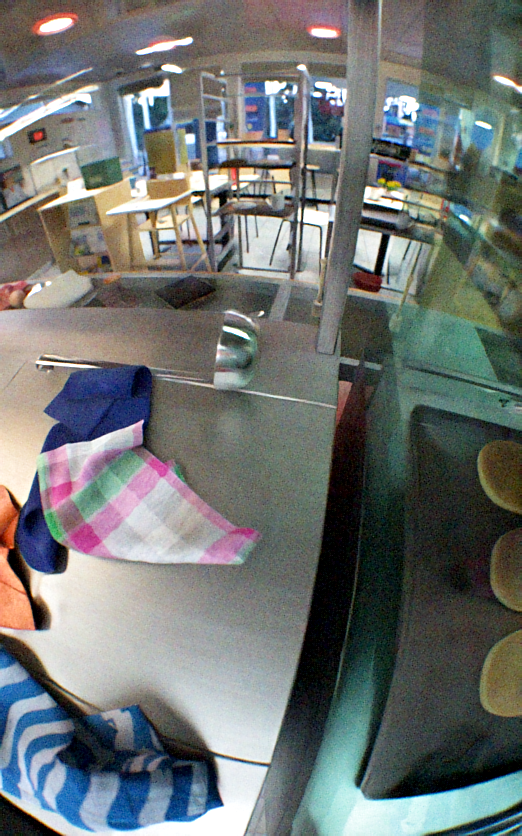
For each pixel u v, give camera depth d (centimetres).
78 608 19.3
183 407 31.4
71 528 21.9
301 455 27.8
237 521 24.2
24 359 38.1
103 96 259.4
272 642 18.4
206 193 134.4
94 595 20.1
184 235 301.4
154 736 13.3
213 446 28.6
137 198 169.3
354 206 21.2
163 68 225.5
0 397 33.5
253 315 50.8
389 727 14.3
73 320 43.1
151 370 33.9
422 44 100.0
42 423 30.6
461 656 17.0
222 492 25.8
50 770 6.5
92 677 16.0
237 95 108.2
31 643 16.8
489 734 11.3
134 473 26.2
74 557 21.9
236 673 17.0
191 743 13.4
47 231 163.9
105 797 6.4
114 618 19.2
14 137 178.4
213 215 148.0
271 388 32.7
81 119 253.3
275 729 14.2
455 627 18.7
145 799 7.4
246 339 26.3
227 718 14.8
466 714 13.4
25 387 34.3
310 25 114.5
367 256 262.6
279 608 20.0
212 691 16.1
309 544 22.9
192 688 16.2
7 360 38.4
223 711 15.2
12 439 29.3
